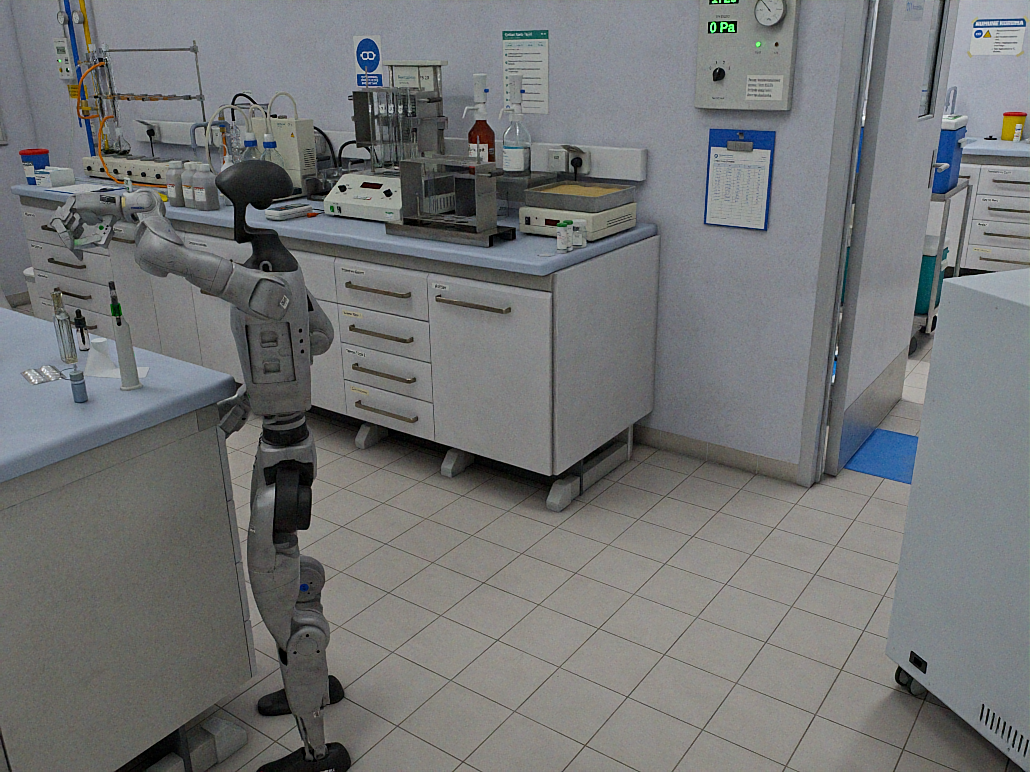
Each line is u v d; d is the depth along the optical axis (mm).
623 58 3189
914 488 2036
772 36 2829
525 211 3111
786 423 3237
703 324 3313
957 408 1887
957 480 1914
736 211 3100
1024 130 5730
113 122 5099
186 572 1868
